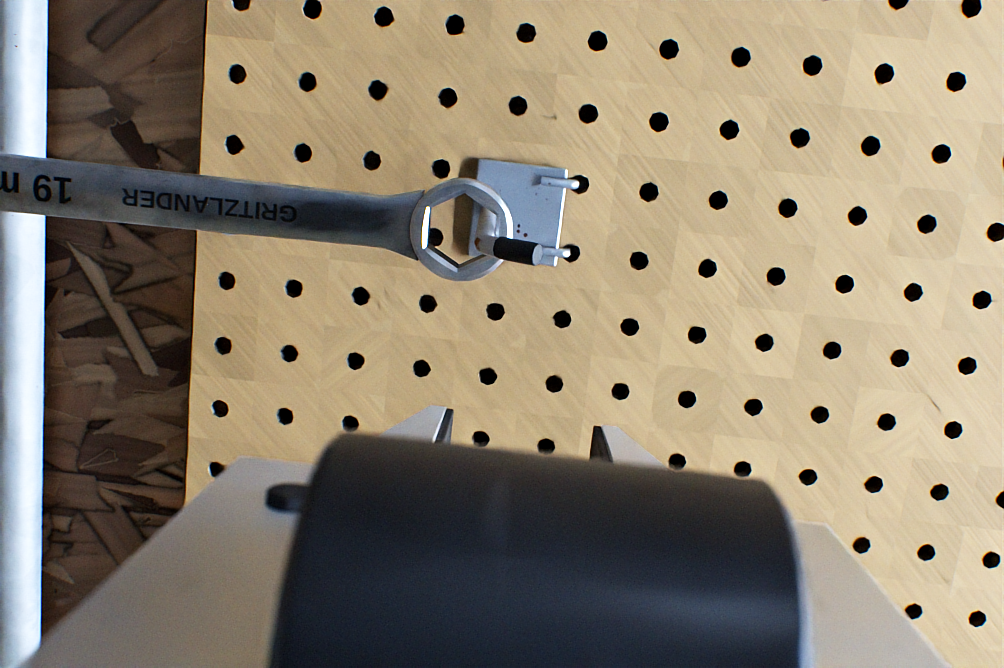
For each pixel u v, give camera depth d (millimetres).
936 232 365
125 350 412
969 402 379
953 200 363
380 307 378
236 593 94
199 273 377
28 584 410
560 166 365
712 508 84
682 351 378
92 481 425
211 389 387
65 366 414
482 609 76
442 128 363
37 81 367
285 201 295
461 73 359
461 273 297
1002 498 414
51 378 415
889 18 350
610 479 87
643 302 374
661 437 385
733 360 378
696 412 383
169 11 382
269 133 365
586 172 365
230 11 356
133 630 84
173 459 421
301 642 75
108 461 423
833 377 378
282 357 385
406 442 91
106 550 431
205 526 109
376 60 359
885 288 370
